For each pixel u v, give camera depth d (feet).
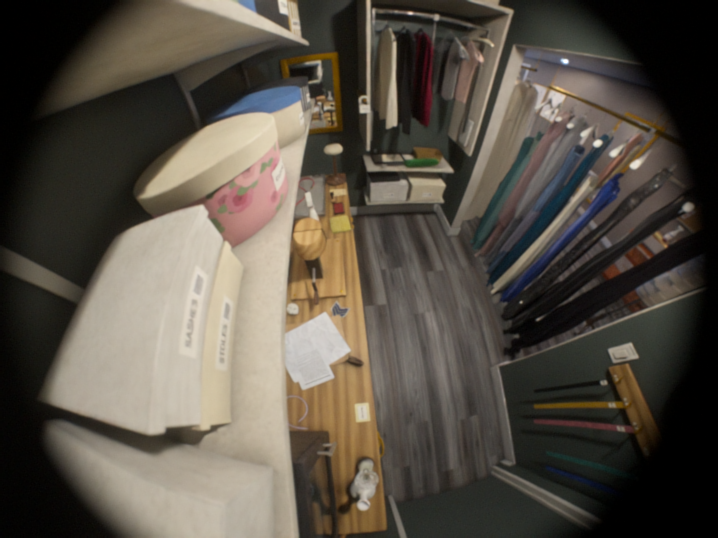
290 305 3.122
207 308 0.753
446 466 3.636
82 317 0.456
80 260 0.587
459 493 2.963
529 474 2.436
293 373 2.674
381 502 1.634
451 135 5.281
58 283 0.457
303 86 2.400
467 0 1.650
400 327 5.960
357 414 2.366
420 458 3.865
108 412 0.296
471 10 2.012
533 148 3.742
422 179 6.423
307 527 0.749
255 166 1.016
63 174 0.463
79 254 0.582
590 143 6.903
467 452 3.767
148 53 0.357
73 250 0.548
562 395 2.359
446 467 3.620
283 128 1.805
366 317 6.172
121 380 0.353
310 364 2.747
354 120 5.134
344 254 3.735
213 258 0.852
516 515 1.726
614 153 1.739
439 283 6.663
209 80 1.576
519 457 3.003
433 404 4.681
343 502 1.652
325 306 3.232
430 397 4.799
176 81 1.104
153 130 1.019
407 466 3.773
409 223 8.104
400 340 5.752
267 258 1.181
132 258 0.615
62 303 0.479
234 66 2.037
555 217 3.928
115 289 0.531
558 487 1.733
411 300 6.397
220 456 0.593
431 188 6.356
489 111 3.676
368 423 2.291
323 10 2.481
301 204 4.360
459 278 6.726
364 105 3.583
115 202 0.803
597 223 7.747
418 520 2.384
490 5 1.641
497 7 1.642
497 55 2.372
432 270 6.936
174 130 1.260
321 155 6.068
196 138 1.118
